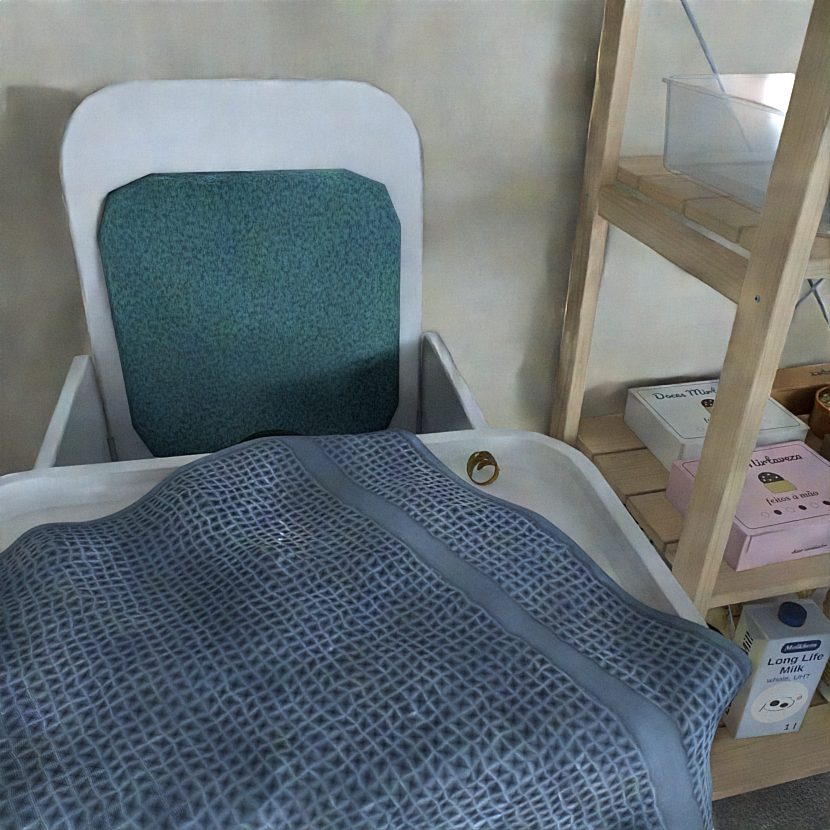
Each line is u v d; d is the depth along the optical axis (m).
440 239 0.890
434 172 0.849
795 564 0.806
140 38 0.717
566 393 0.983
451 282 0.920
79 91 0.726
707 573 0.739
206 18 0.723
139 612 0.400
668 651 0.384
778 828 1.045
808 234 0.574
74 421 0.638
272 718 0.343
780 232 0.585
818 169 0.549
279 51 0.752
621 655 0.382
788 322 0.611
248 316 0.715
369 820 0.324
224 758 0.326
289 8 0.736
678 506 0.878
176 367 0.725
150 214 0.652
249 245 0.682
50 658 0.365
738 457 0.672
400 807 0.325
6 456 0.887
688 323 1.038
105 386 0.733
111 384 0.734
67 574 0.418
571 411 0.989
